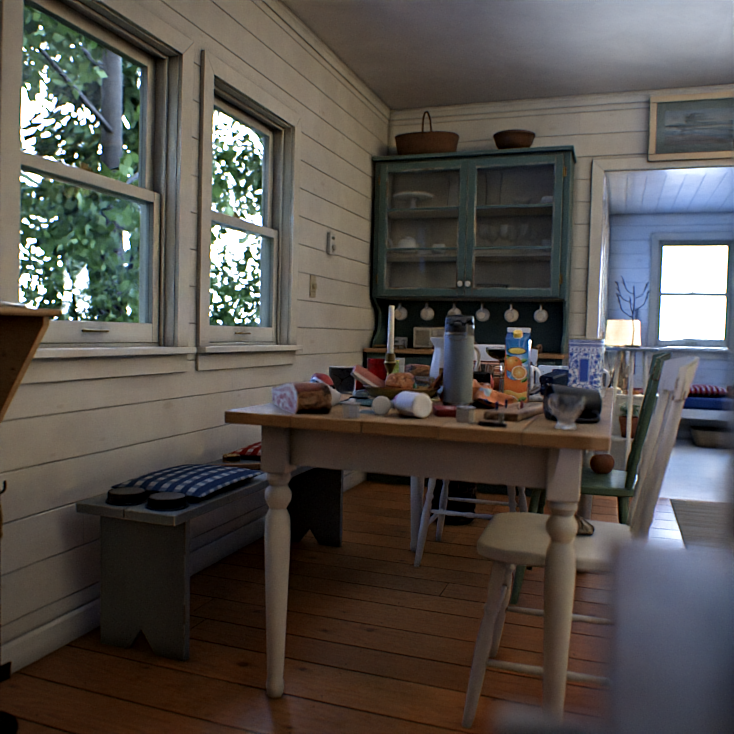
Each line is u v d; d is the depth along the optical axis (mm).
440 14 3329
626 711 207
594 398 1701
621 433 4805
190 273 2681
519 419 1678
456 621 2374
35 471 1994
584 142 4410
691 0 3095
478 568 2927
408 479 4526
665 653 246
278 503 1801
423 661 2075
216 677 1943
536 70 4000
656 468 1589
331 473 3167
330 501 3174
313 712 1776
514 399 2143
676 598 300
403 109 4774
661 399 1908
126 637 2095
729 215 6726
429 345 4616
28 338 1741
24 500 1959
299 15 3378
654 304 6971
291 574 2797
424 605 2510
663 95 4234
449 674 1997
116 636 2108
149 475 2232
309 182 3658
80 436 2161
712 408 6285
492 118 4599
